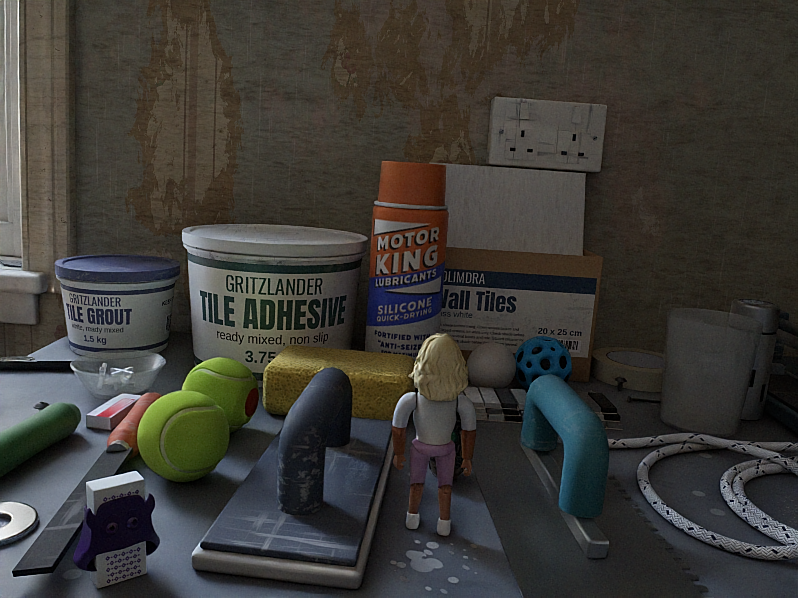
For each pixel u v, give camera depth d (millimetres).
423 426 443
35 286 921
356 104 912
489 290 806
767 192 930
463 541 450
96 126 919
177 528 441
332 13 891
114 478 376
